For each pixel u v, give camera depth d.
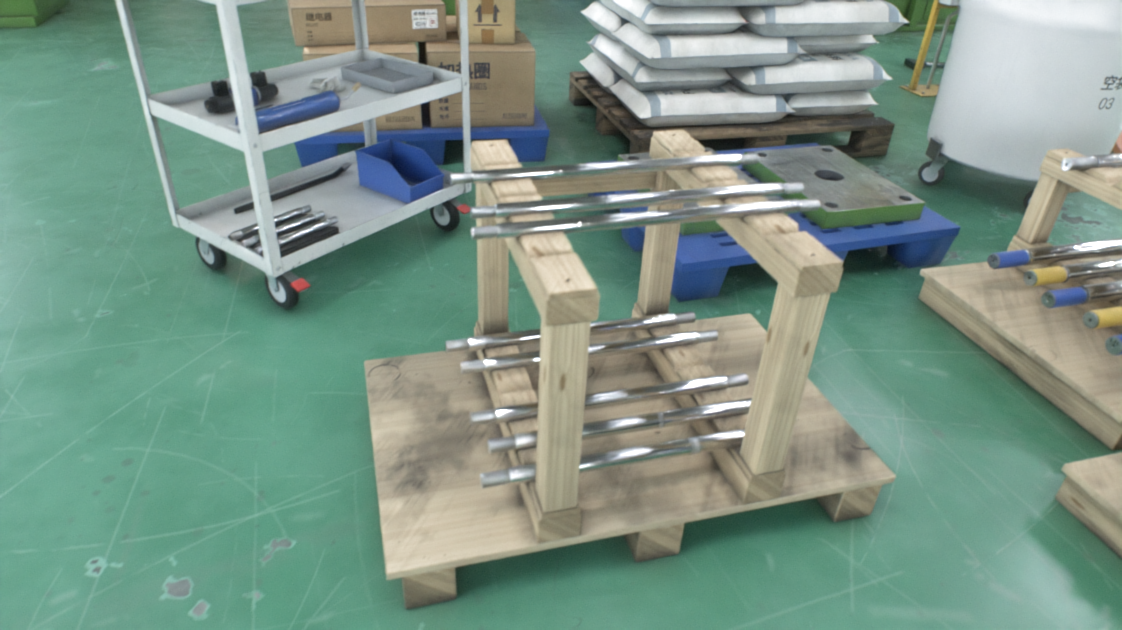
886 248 2.611
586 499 1.426
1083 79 2.579
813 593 1.395
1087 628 1.355
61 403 1.756
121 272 2.267
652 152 1.661
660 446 1.420
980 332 2.103
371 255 2.420
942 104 2.972
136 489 1.543
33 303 2.106
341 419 1.749
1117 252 2.214
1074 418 1.849
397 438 1.546
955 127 2.905
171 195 2.183
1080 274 2.063
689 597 1.377
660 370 1.759
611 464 1.392
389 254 2.430
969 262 2.548
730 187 1.366
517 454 1.435
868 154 3.375
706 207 1.286
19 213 2.570
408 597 1.313
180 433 1.688
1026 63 2.626
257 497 1.538
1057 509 1.599
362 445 1.679
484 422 1.484
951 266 2.287
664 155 1.600
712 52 3.006
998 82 2.712
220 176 2.902
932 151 3.025
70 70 4.005
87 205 2.643
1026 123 2.708
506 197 1.326
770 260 1.235
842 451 1.568
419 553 1.304
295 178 2.506
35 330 1.998
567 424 1.200
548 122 3.599
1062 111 2.648
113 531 1.450
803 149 2.834
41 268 2.268
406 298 2.208
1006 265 2.121
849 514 1.540
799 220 2.441
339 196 2.429
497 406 1.589
